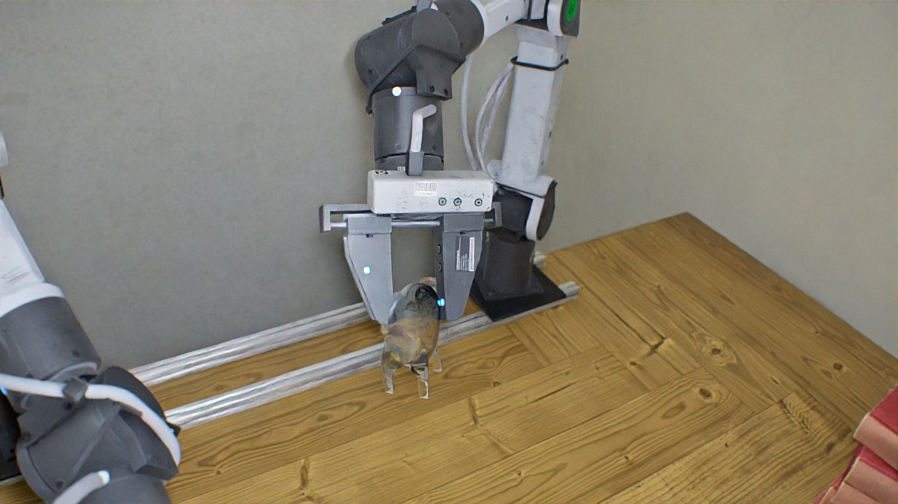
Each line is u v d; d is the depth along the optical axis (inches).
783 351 36.00
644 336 36.48
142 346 58.29
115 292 54.08
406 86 21.15
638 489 28.01
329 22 50.96
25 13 39.70
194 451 28.21
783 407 32.39
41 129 44.16
